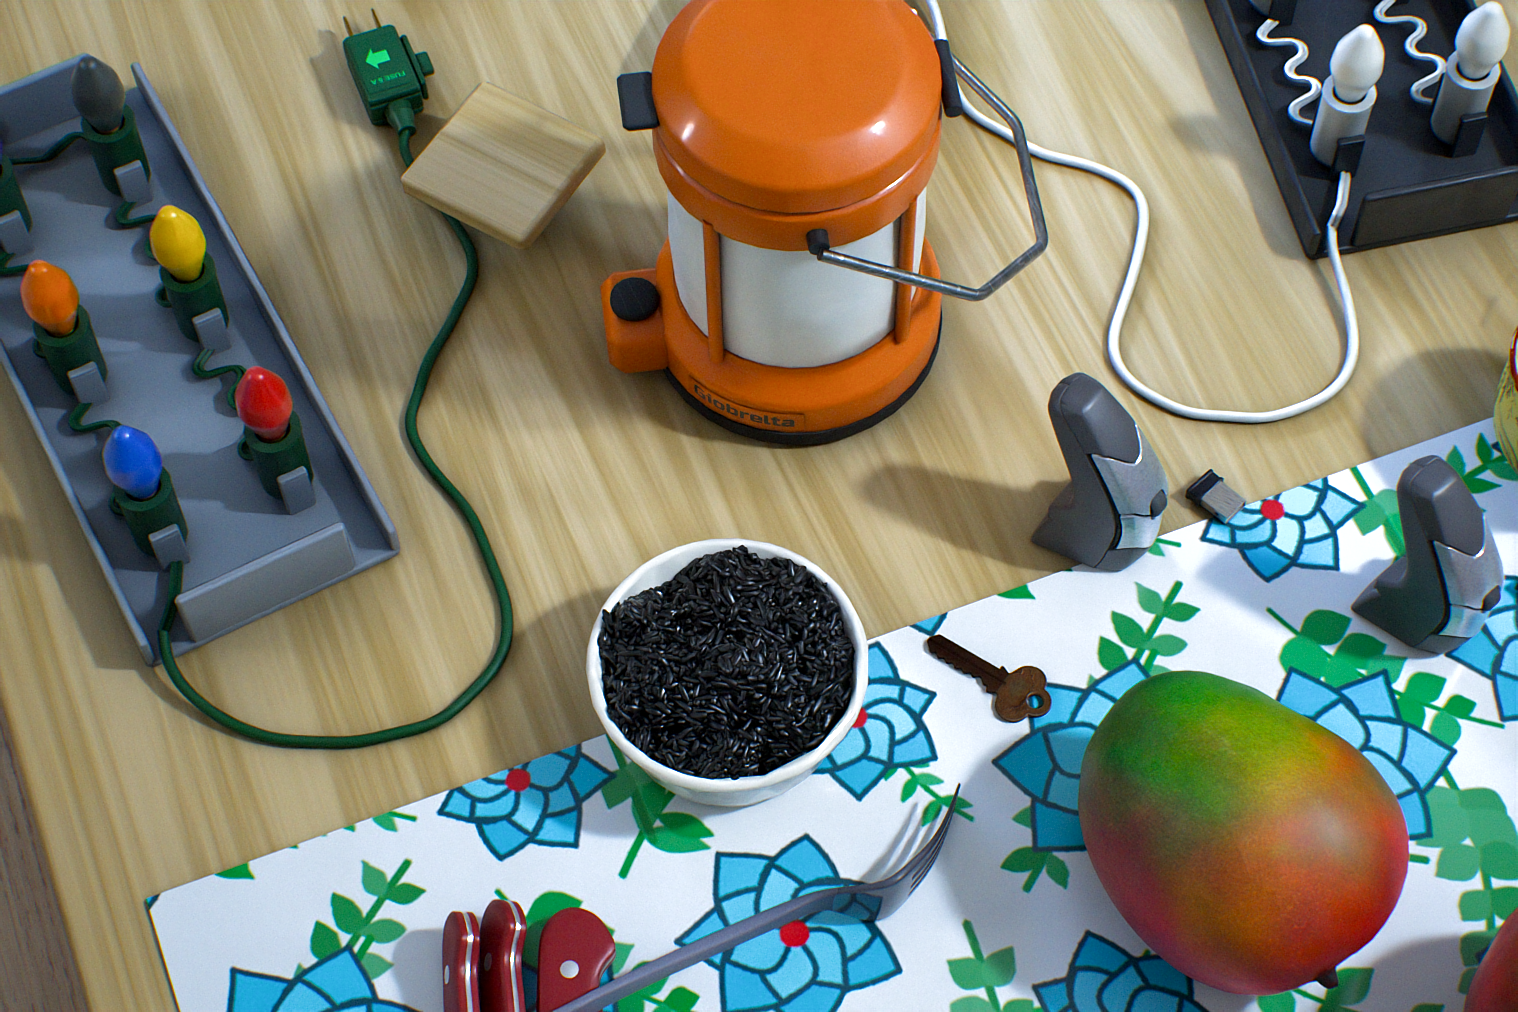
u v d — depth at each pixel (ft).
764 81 3.247
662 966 3.192
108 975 3.300
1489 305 3.760
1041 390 3.701
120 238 3.834
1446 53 3.963
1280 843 3.057
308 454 3.649
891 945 3.298
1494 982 3.015
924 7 4.043
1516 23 4.010
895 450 3.657
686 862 3.357
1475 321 3.747
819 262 3.355
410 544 3.596
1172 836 3.093
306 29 4.041
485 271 3.815
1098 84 3.965
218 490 3.623
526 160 3.775
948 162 3.898
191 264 3.576
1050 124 3.930
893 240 3.399
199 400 3.695
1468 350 3.723
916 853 3.358
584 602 3.548
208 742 3.455
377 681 3.495
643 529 3.602
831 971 3.283
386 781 3.424
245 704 3.481
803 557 3.413
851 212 3.260
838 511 3.611
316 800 3.412
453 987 3.210
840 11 3.300
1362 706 3.449
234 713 3.475
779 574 3.391
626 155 3.914
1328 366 3.714
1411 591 3.400
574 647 3.515
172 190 3.874
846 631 3.384
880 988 3.271
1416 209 3.744
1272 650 3.491
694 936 3.308
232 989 3.283
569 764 3.426
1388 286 3.778
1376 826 3.096
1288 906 3.054
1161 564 3.557
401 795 3.414
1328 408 3.680
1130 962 3.282
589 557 3.582
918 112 3.249
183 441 3.663
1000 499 3.616
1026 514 3.604
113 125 3.739
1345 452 3.644
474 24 4.041
